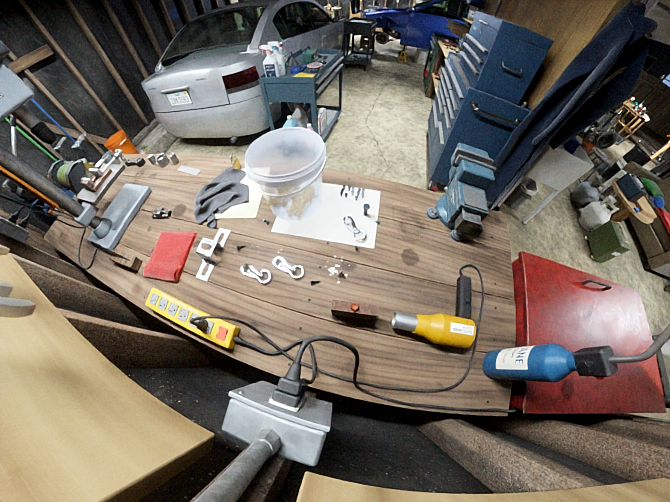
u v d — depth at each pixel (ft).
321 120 6.121
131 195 2.213
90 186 1.604
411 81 10.058
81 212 1.582
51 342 0.352
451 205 1.863
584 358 0.640
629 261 4.854
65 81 3.535
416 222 2.045
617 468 0.605
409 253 1.898
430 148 5.983
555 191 4.182
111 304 1.815
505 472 0.675
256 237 1.989
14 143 1.706
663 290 4.169
